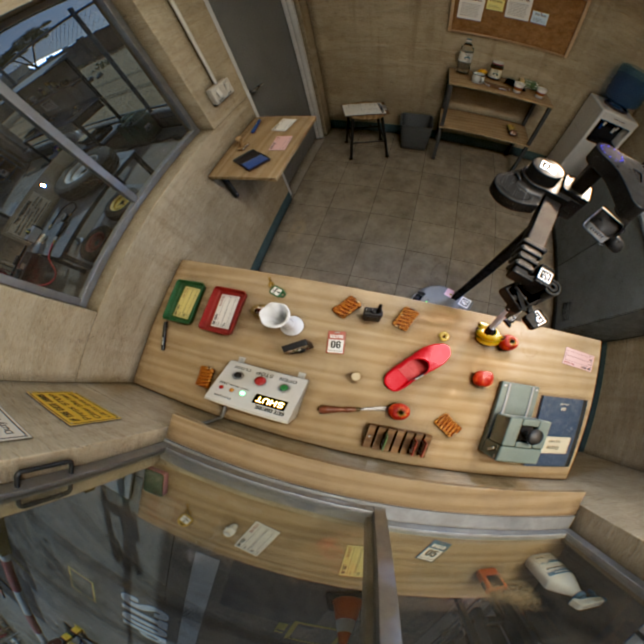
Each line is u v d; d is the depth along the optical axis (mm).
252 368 934
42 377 601
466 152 2011
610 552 258
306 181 2086
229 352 990
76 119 1925
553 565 357
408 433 805
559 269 1541
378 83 1604
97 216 2379
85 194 1545
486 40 931
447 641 744
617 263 977
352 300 967
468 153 2005
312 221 1966
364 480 589
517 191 531
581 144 1273
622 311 907
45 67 1221
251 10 720
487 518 503
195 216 1119
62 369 674
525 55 932
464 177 1935
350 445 852
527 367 842
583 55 712
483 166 1949
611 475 695
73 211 1551
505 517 495
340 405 894
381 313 851
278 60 1178
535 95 1102
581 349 823
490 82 1179
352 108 1665
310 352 955
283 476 613
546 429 647
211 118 919
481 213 1829
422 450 745
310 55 1321
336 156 2135
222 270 1087
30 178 3182
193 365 994
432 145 2068
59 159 1488
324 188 2042
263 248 1873
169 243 1028
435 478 701
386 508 553
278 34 1014
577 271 1330
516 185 536
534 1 478
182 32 509
